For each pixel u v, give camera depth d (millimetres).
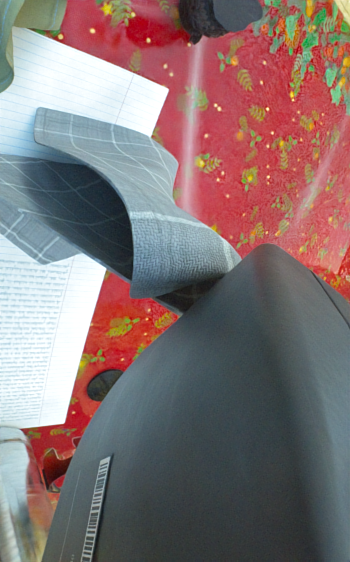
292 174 402
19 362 322
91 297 332
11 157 196
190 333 63
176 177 314
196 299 122
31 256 271
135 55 227
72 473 73
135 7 205
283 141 363
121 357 404
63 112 224
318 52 316
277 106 331
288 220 446
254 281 52
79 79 217
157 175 202
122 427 62
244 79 291
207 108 290
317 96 353
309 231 490
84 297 328
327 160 428
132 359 417
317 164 420
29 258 274
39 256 274
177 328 78
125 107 249
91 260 310
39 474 324
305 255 519
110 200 233
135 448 52
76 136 227
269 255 63
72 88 218
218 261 93
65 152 129
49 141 203
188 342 60
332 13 294
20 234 257
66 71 208
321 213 485
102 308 349
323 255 555
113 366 405
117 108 246
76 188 218
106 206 224
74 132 228
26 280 282
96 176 241
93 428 80
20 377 332
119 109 247
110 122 250
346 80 363
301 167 405
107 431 68
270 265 57
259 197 391
